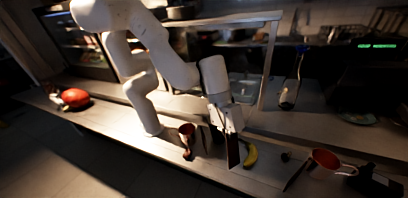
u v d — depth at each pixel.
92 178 1.532
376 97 0.663
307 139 0.599
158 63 0.371
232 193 1.277
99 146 1.905
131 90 0.613
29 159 1.838
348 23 1.859
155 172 1.518
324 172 0.477
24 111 2.899
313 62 1.782
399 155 0.505
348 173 0.521
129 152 1.773
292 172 0.547
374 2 1.677
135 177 1.494
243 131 0.740
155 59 0.373
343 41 1.644
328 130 0.626
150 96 1.037
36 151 1.943
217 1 2.336
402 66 0.601
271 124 0.689
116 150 1.820
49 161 1.780
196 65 0.413
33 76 1.560
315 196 0.475
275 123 0.692
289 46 1.760
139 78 0.652
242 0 2.191
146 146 0.724
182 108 0.873
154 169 1.548
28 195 1.447
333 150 0.576
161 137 0.765
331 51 2.092
